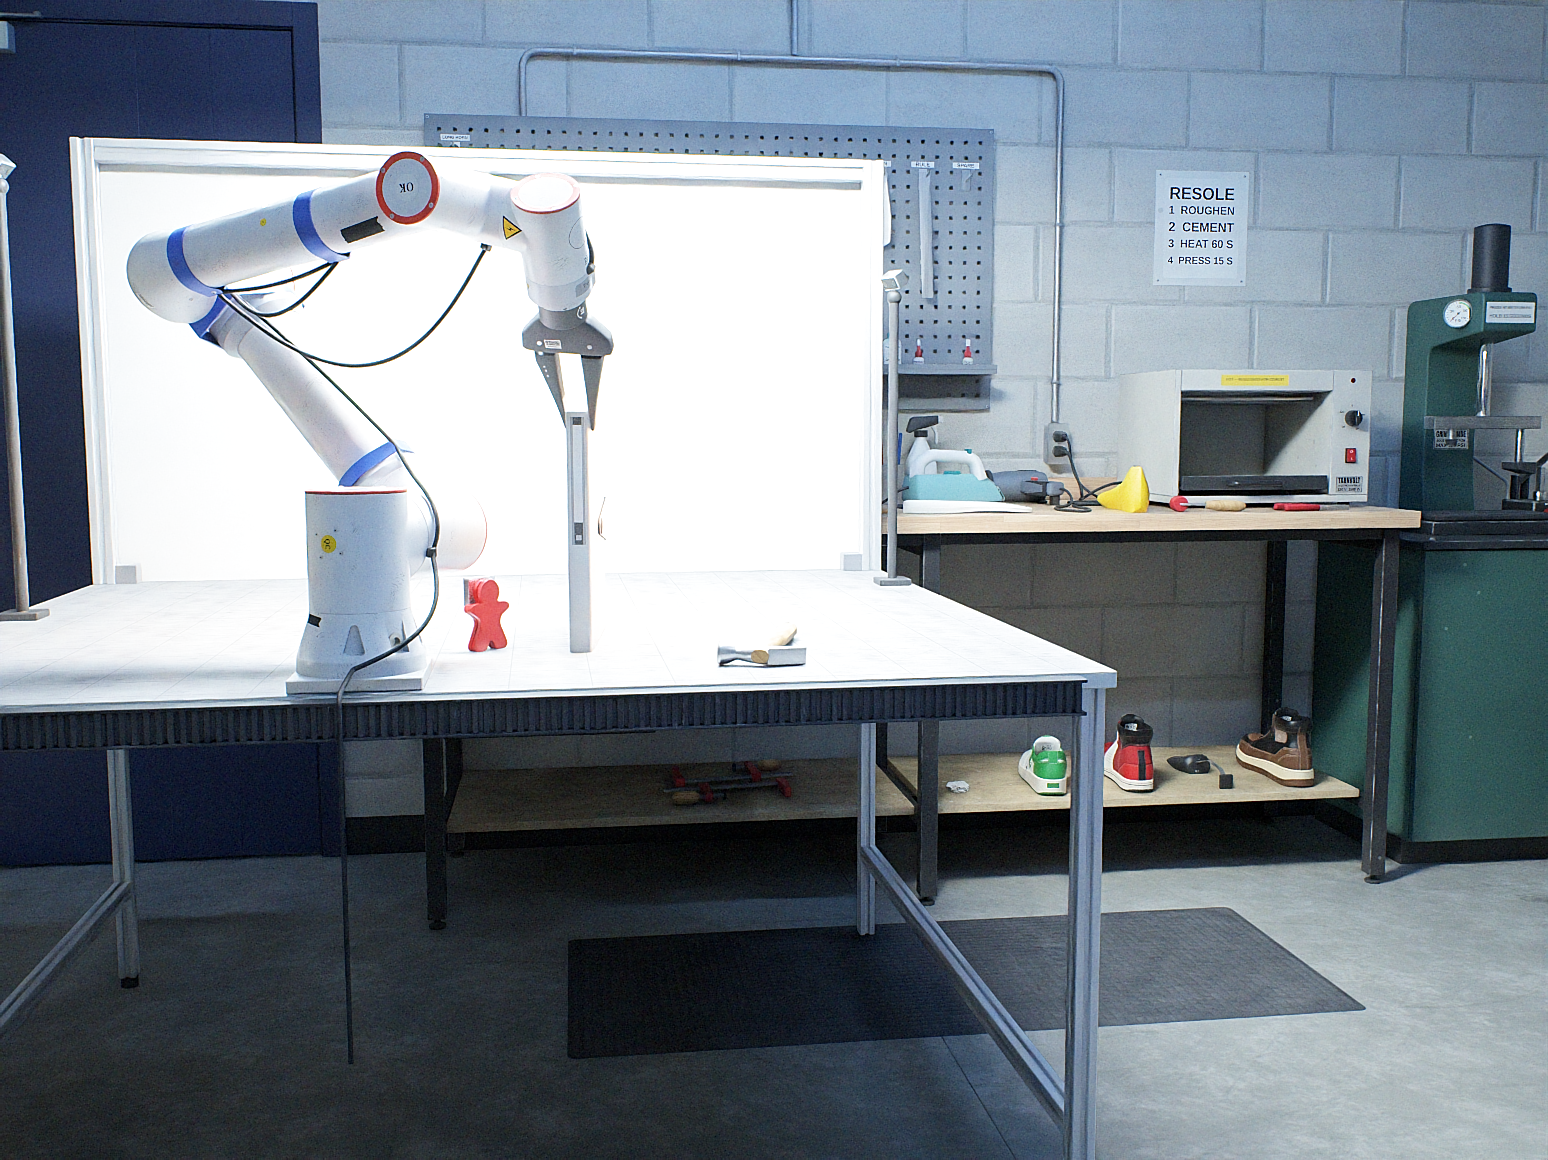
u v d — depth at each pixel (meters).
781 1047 2.591
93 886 3.500
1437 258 3.996
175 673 1.785
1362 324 3.986
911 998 2.796
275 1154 2.214
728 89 3.681
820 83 3.711
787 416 2.999
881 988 2.845
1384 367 4.008
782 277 2.967
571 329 1.795
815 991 2.831
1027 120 3.796
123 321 2.774
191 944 3.108
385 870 3.622
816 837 3.906
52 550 3.572
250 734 1.603
